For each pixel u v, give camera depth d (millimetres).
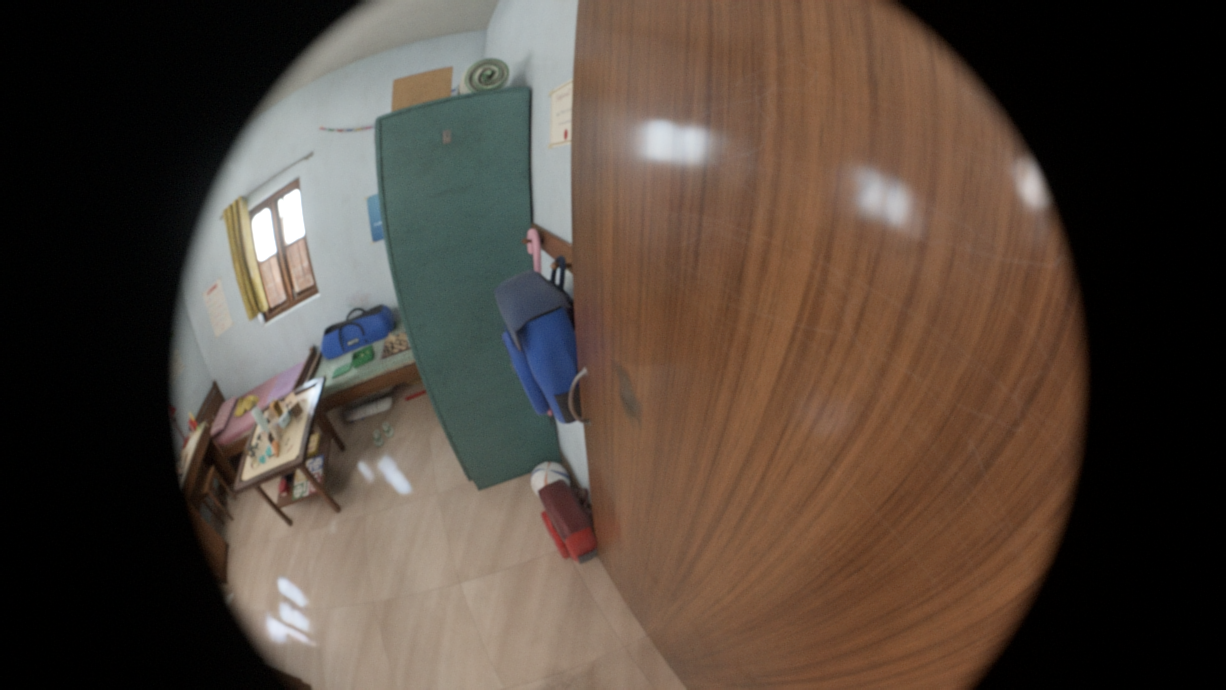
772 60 131
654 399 465
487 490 1721
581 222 516
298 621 631
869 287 158
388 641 855
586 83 350
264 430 1043
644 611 981
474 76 662
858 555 198
